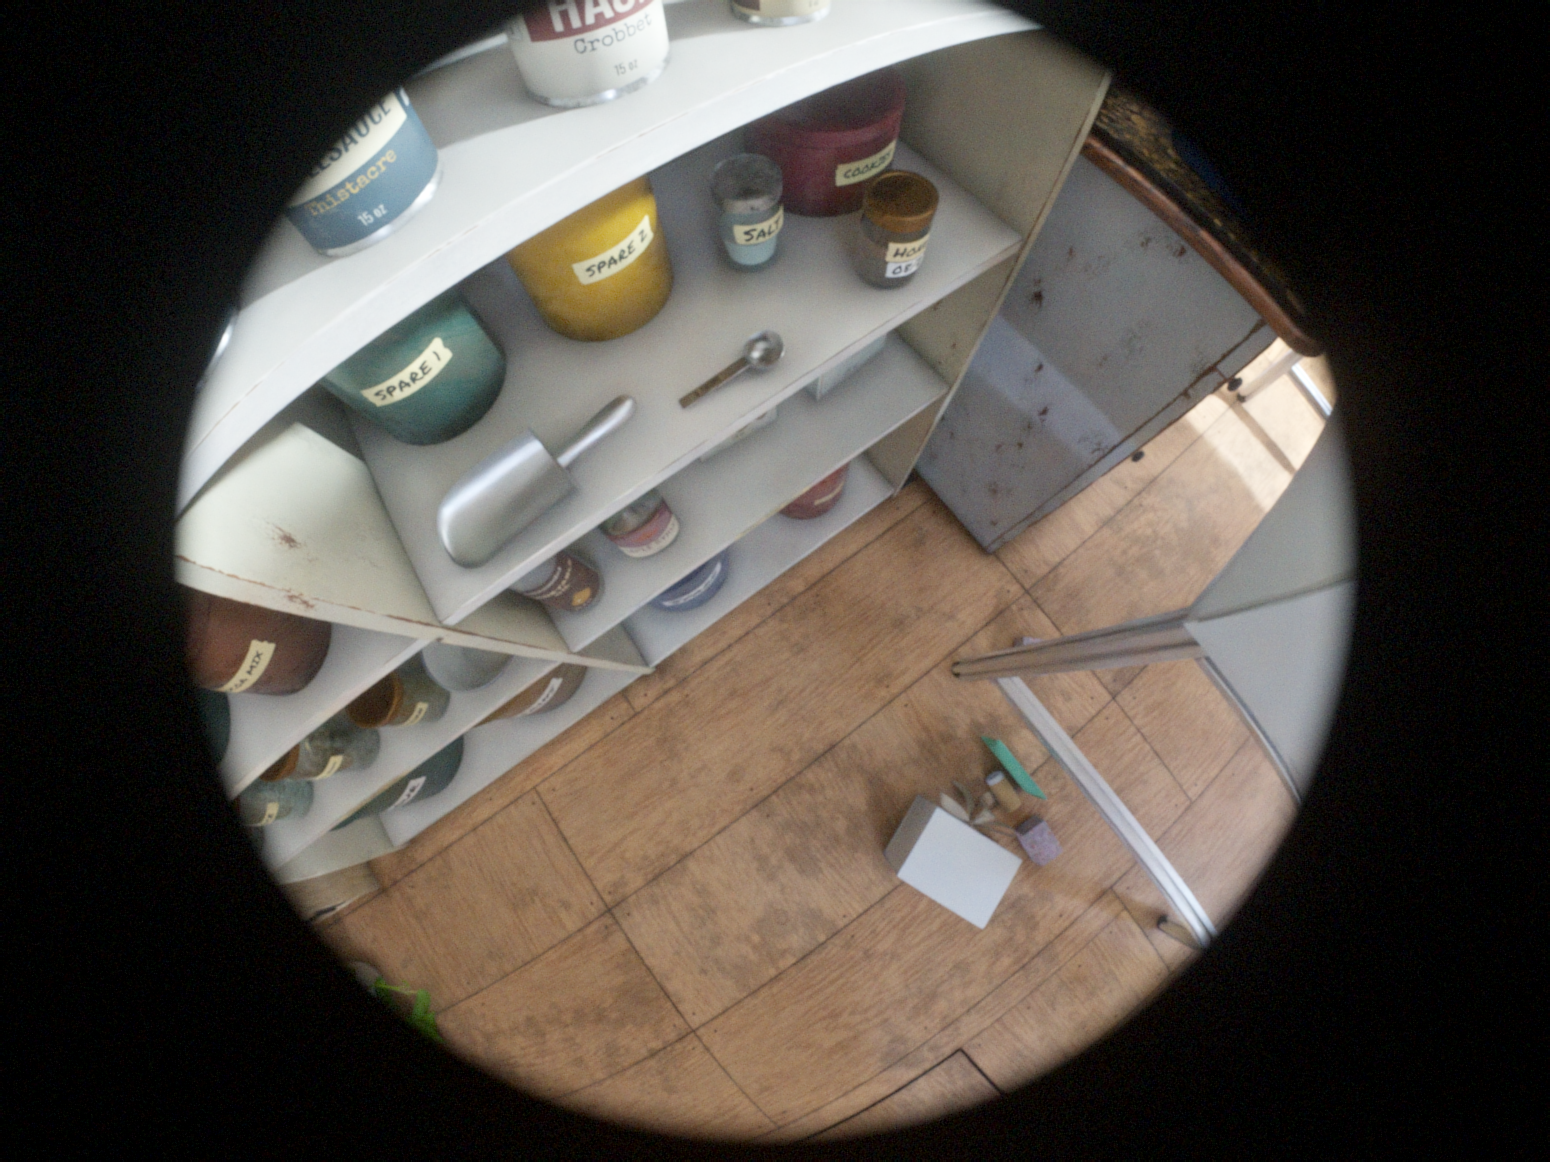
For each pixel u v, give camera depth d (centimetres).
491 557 44.3
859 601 123.5
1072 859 105.9
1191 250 46.2
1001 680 96.3
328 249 19.5
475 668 72.2
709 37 23.0
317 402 45.5
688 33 23.3
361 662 43.2
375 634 43.9
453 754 107.2
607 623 73.7
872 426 80.5
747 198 43.9
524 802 113.7
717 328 51.0
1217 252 42.4
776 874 108.1
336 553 35.4
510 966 103.7
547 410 49.2
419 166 19.2
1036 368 76.7
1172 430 132.6
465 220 19.9
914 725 115.4
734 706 118.0
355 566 36.9
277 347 18.8
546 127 21.4
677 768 114.9
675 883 108.2
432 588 44.8
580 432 44.9
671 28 23.5
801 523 122.9
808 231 54.1
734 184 44.7
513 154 21.0
